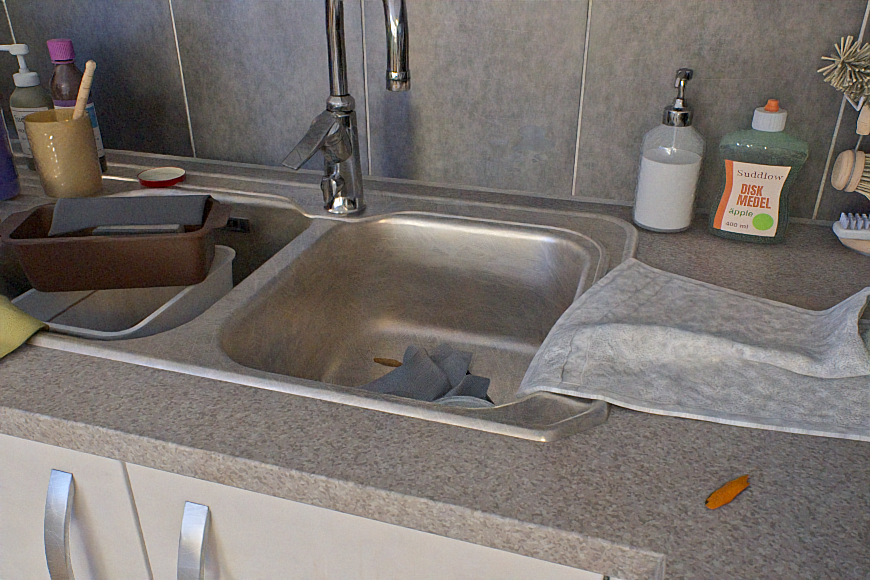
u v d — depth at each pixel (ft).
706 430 1.845
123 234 2.805
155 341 2.220
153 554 2.166
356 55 3.354
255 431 1.847
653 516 1.583
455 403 2.502
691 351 2.067
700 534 1.538
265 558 2.015
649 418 1.889
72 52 3.409
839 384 2.000
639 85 3.040
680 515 1.586
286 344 2.702
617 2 2.930
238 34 3.487
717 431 1.841
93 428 1.870
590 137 3.195
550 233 2.962
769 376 2.029
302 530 1.917
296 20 3.369
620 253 2.781
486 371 3.076
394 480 1.685
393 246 3.188
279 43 3.444
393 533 1.817
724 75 2.928
